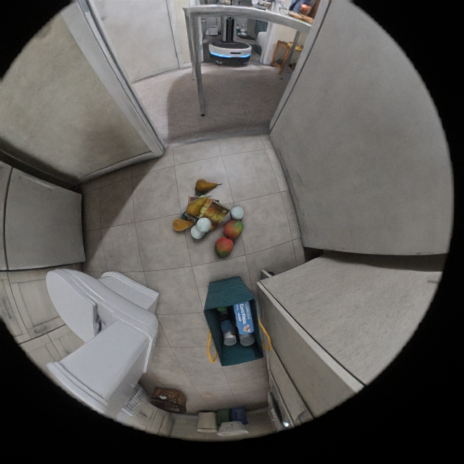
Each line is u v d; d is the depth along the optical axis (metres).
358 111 0.233
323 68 0.271
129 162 0.883
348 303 0.192
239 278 0.700
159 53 0.925
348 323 0.131
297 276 0.507
